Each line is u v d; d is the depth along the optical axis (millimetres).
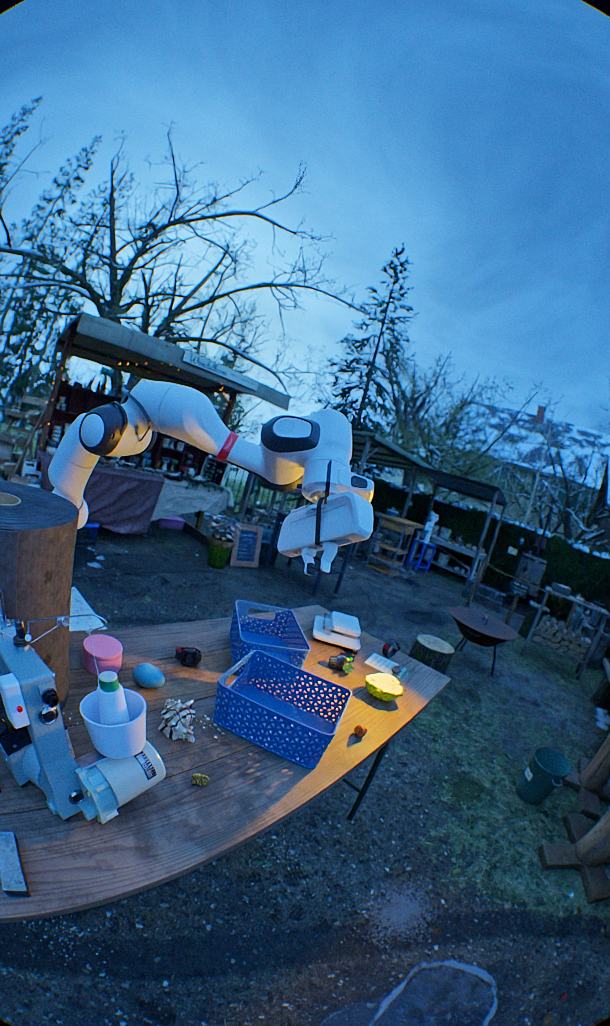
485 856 957
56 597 493
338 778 619
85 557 3007
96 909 466
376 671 1142
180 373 4501
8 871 171
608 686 2465
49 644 486
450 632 3990
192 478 4237
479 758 1716
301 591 4080
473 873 866
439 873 885
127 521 3638
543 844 933
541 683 2955
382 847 1033
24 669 317
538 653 3869
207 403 695
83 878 240
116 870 280
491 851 983
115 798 359
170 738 602
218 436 737
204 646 1001
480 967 371
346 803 1274
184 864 336
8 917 109
